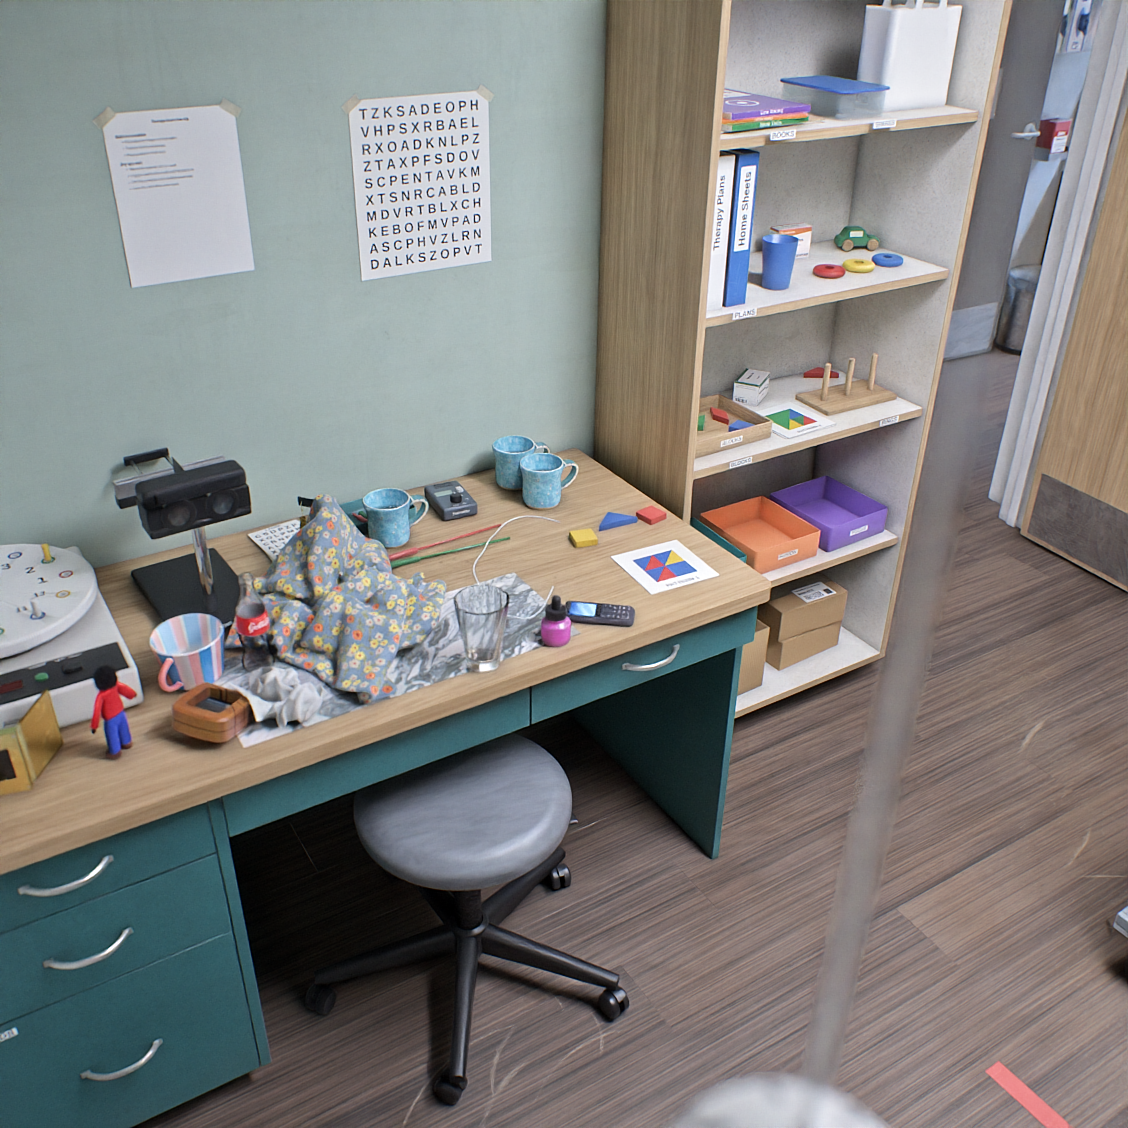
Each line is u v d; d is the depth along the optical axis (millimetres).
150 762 1627
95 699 1578
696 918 2332
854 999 2163
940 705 2959
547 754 2067
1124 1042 2084
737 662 2206
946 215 2442
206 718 1627
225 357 2049
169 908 1692
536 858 1876
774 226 2505
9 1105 1700
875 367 2675
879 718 2910
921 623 3296
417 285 2187
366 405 2246
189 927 1730
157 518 1769
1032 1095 1989
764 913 2346
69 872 1569
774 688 2853
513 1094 1984
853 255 2564
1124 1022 2122
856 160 2618
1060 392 3470
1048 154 4896
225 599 1966
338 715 1723
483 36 2033
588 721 2827
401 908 2348
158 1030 1792
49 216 1792
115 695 1598
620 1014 2129
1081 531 3526
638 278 2275
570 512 2303
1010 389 4892
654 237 2192
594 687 1973
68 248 1828
